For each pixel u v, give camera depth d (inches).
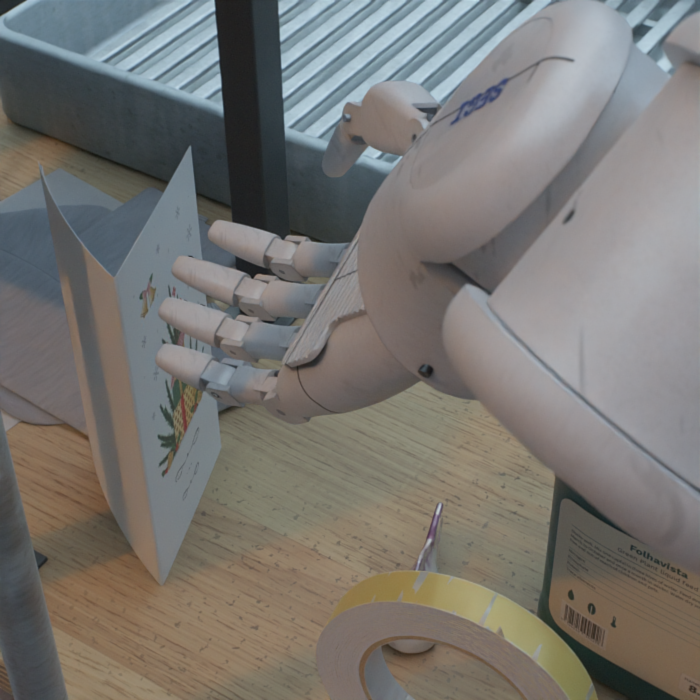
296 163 36.01
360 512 30.39
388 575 23.54
